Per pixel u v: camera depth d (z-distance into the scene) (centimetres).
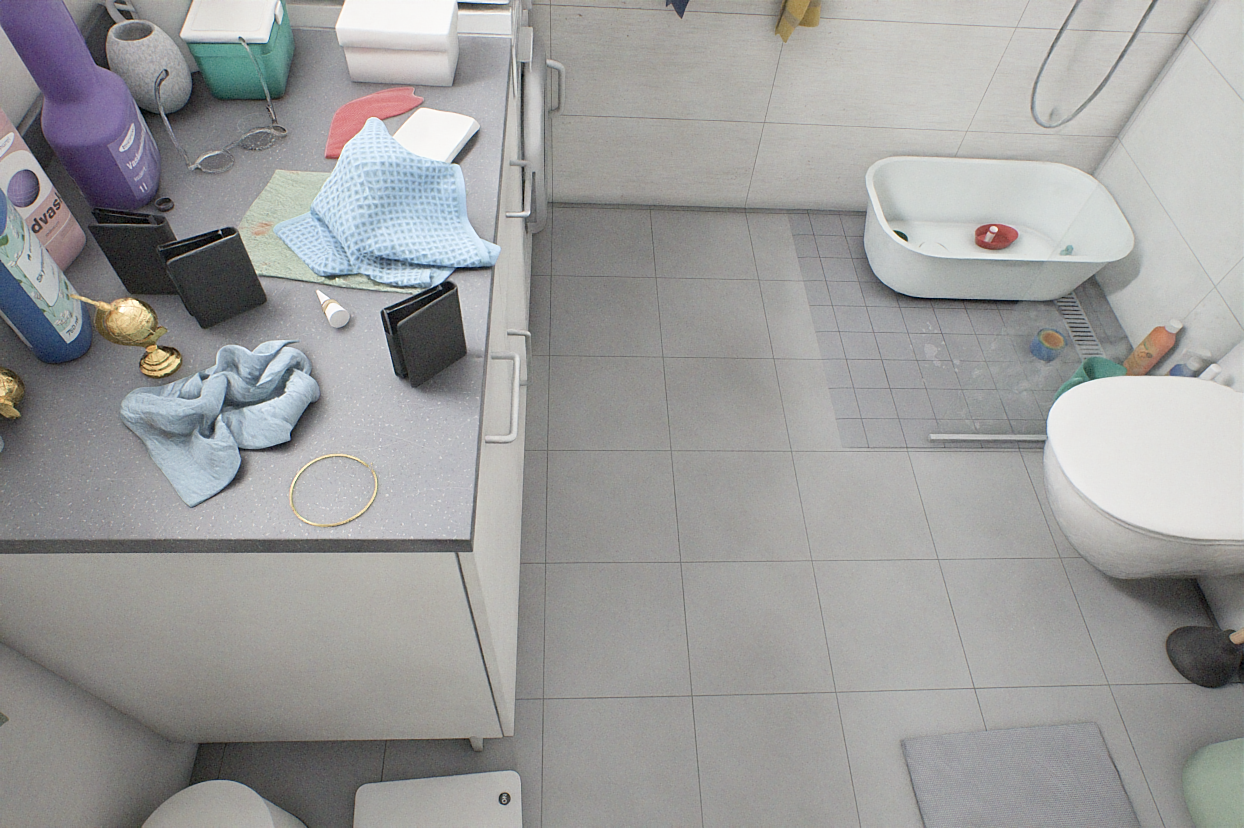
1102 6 197.1
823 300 224.4
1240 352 169.5
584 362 206.0
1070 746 156.6
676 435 194.7
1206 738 160.3
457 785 144.0
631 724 154.7
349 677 111.3
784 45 202.3
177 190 100.7
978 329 222.0
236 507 75.8
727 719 156.4
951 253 205.5
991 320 224.4
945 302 227.3
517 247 149.2
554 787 147.2
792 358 211.5
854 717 158.2
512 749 150.5
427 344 82.0
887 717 158.6
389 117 112.0
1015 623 172.0
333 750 148.2
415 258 92.9
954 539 183.1
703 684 160.1
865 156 231.4
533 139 166.9
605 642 163.8
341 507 76.5
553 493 183.2
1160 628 173.6
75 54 86.8
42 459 77.3
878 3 194.2
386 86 116.6
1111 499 136.9
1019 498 190.8
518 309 153.7
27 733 100.5
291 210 99.7
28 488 75.4
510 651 134.0
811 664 163.9
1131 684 165.8
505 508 122.4
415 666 108.3
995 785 151.8
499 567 111.4
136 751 125.8
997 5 195.7
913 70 209.3
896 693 161.5
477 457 81.4
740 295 223.7
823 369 210.0
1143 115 218.6
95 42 112.0
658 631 165.9
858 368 210.7
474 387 85.8
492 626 100.6
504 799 142.9
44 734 103.7
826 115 219.6
